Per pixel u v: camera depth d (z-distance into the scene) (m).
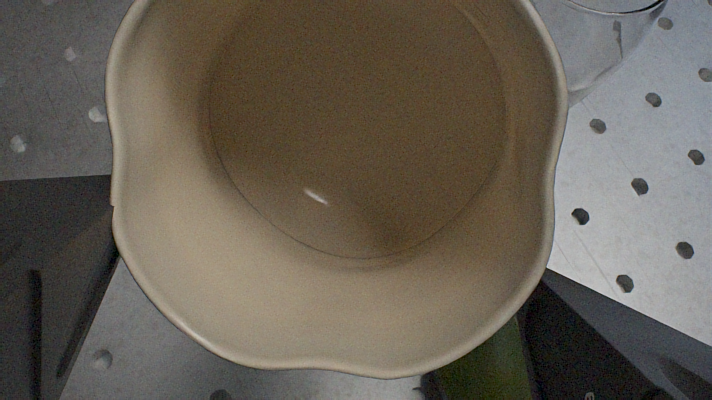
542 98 0.093
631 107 0.469
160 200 0.108
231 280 0.116
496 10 0.093
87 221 0.086
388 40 0.171
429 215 0.175
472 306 0.103
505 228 0.110
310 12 0.169
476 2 0.100
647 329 0.102
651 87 0.477
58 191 0.095
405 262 0.143
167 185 0.112
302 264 0.141
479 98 0.170
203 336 0.100
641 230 0.432
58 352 0.082
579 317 0.100
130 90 0.096
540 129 0.094
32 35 0.448
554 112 0.090
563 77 0.088
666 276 0.422
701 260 0.428
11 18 0.452
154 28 0.095
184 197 0.119
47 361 0.078
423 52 0.171
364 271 0.144
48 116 0.426
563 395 0.101
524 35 0.091
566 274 0.416
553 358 0.107
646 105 0.470
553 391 0.104
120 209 0.096
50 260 0.071
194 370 0.374
